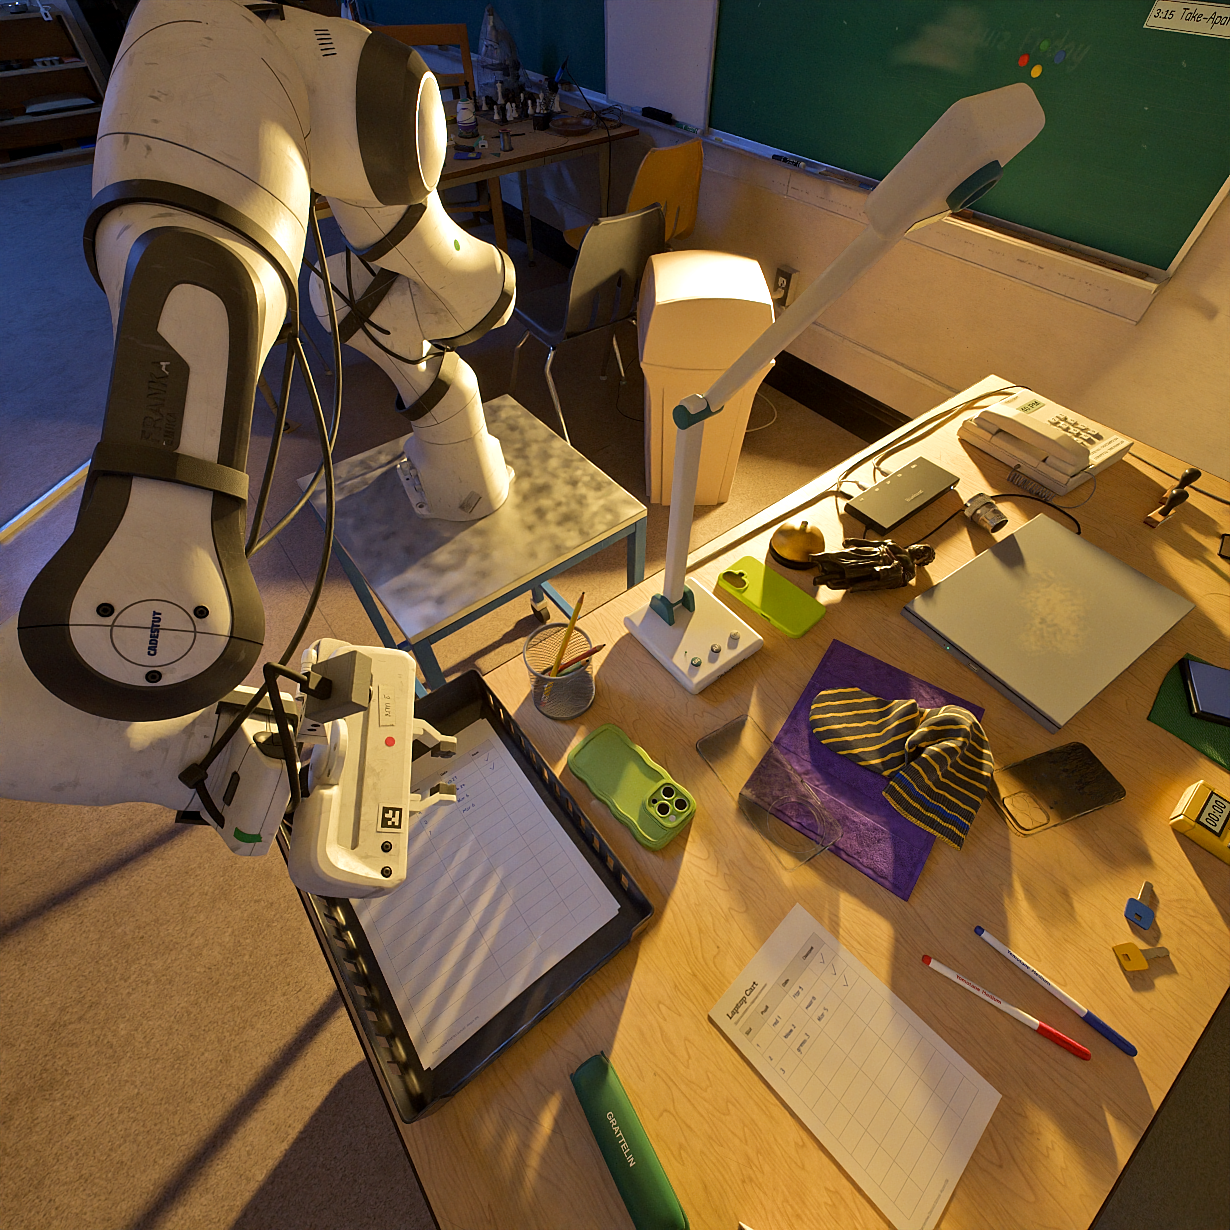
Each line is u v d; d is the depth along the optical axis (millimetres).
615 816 673
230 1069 1136
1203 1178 690
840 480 1042
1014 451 1039
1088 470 997
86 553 284
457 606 889
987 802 687
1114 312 1544
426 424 878
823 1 1728
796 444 2321
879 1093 527
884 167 1811
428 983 577
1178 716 752
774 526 972
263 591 1877
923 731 694
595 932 604
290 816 659
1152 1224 669
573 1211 483
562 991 573
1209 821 651
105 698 293
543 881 634
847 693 765
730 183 2273
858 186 1864
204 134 336
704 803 689
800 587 891
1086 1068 537
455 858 649
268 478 422
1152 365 1546
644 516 1028
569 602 1839
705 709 765
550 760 724
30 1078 1130
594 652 674
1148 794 692
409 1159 503
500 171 2265
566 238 2480
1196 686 763
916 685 779
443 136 467
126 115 329
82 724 348
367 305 733
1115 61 1334
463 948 595
